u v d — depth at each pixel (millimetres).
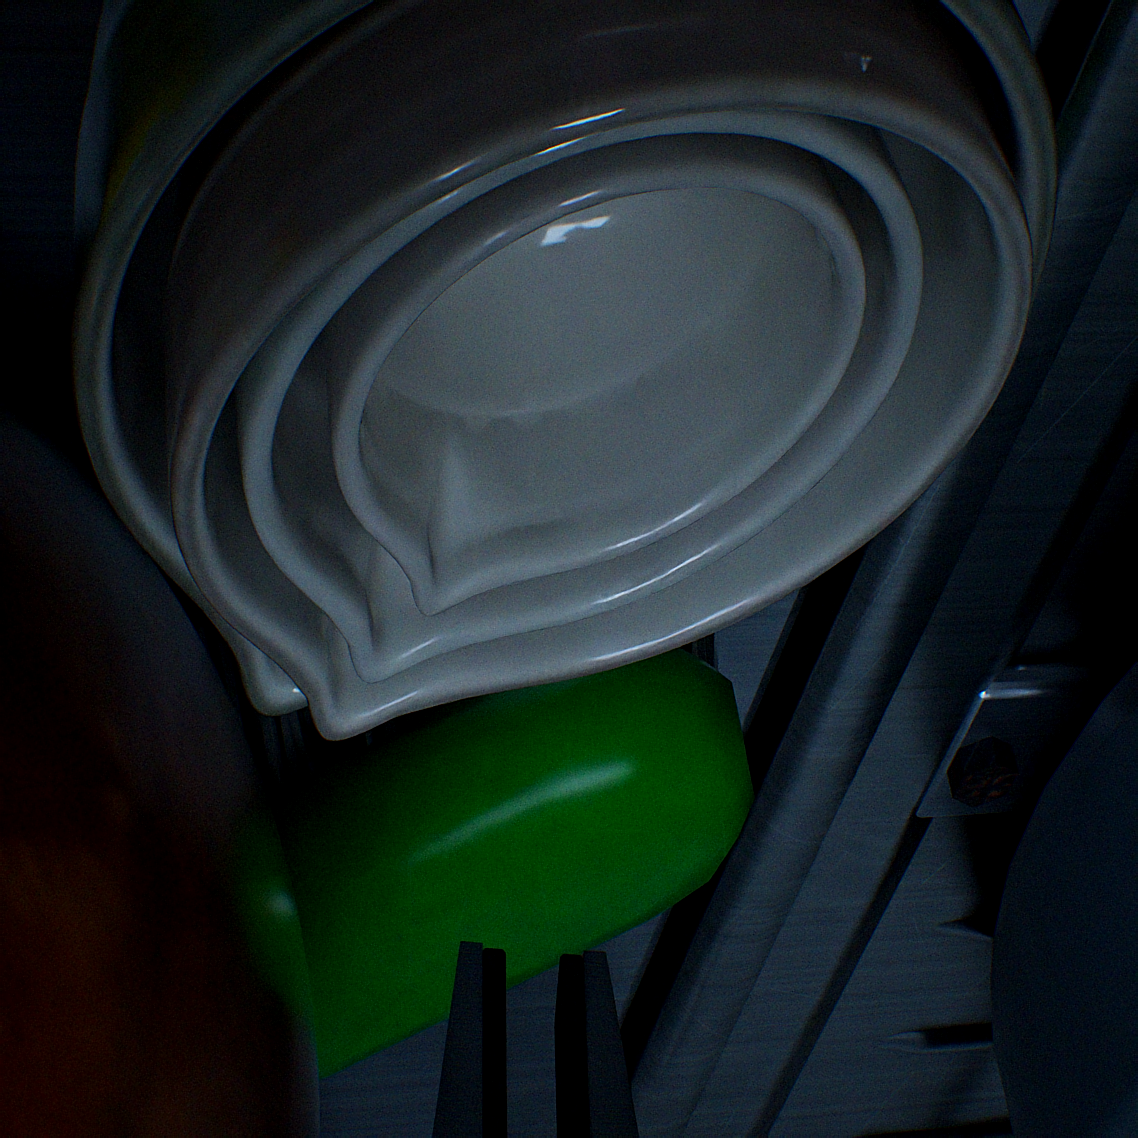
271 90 332
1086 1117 601
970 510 554
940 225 375
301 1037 433
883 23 332
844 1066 729
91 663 402
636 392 388
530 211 330
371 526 364
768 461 379
